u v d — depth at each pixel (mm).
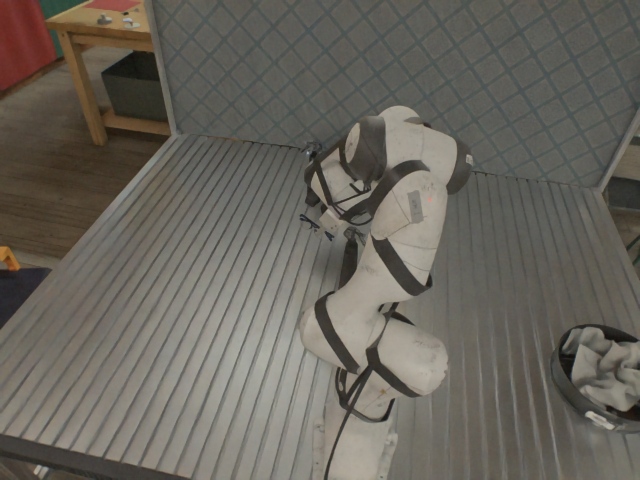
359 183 1122
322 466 933
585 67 1457
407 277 681
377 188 704
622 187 2782
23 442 958
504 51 1476
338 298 747
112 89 3043
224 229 1482
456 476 937
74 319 1195
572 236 1518
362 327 727
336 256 1407
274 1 1511
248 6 1537
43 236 2451
